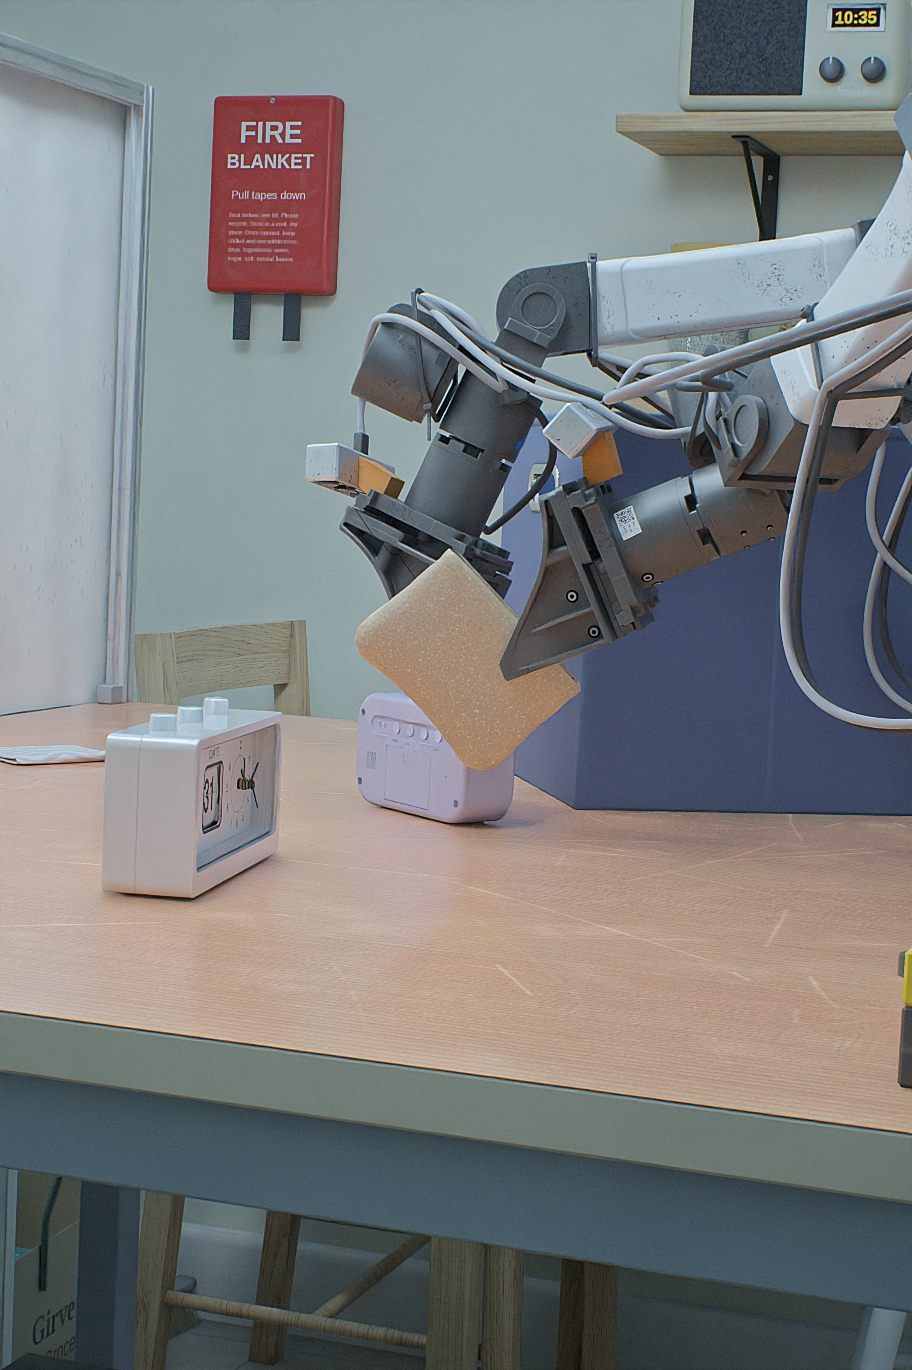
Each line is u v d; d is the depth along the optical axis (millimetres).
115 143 2302
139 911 1250
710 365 1257
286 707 3056
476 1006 1062
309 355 3161
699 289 1634
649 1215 930
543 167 3041
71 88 2216
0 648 2172
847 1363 2987
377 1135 968
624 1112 921
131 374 2316
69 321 2243
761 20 2799
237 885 1343
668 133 2795
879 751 1765
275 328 3175
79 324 2261
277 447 3184
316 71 3134
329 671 3179
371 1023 1019
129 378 2317
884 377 1379
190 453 3226
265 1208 987
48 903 1261
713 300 1635
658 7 2980
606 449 1513
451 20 3070
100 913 1240
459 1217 957
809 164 2930
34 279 2186
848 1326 3000
